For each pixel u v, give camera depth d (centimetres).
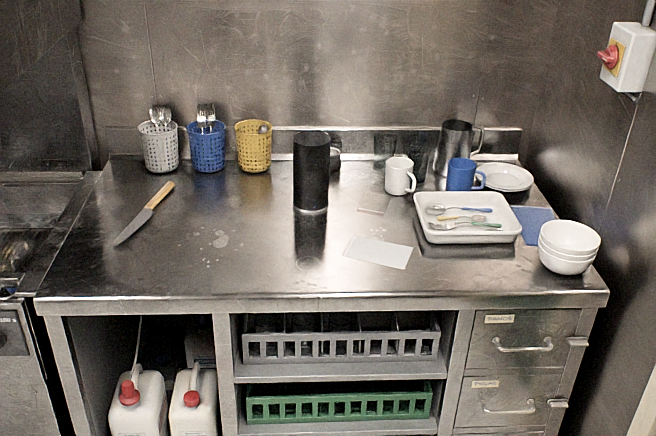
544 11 182.3
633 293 142.6
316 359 161.0
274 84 189.2
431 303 144.1
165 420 186.2
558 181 181.7
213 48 182.4
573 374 162.4
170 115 187.2
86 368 160.8
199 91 188.9
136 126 193.3
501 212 172.6
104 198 175.2
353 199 178.6
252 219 167.9
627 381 145.2
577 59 169.4
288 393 179.4
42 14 145.6
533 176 200.4
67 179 184.0
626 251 145.3
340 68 187.7
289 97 191.6
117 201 174.0
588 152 163.4
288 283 144.5
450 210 174.5
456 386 162.3
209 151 184.7
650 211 135.4
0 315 138.8
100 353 172.7
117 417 169.8
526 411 163.3
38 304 138.0
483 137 194.9
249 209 172.3
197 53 182.9
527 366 160.0
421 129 197.7
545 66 190.5
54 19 153.0
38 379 149.8
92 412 165.4
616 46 137.0
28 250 196.1
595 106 159.6
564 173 177.7
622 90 137.8
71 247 154.4
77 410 159.2
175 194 178.3
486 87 193.5
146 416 170.6
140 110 191.0
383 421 172.9
